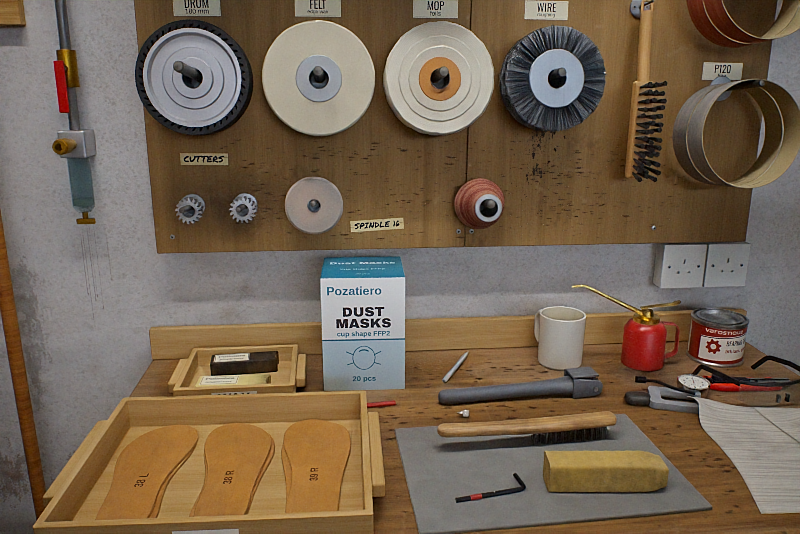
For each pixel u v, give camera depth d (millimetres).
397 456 917
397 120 1150
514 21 1125
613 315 1297
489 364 1217
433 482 849
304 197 1139
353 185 1173
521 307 1314
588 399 1083
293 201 1137
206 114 1050
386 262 1153
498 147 1180
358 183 1173
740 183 1176
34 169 1157
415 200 1190
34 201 1171
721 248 1284
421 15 1108
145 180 1181
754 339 1384
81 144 1105
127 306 1238
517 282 1299
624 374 1176
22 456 1296
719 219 1256
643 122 1130
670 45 1161
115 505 782
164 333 1219
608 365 1213
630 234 1247
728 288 1347
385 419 1018
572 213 1225
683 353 1267
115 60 1124
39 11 1092
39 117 1136
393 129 1154
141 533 699
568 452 845
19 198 1168
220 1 1073
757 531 760
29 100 1127
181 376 1081
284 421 996
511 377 1164
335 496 803
